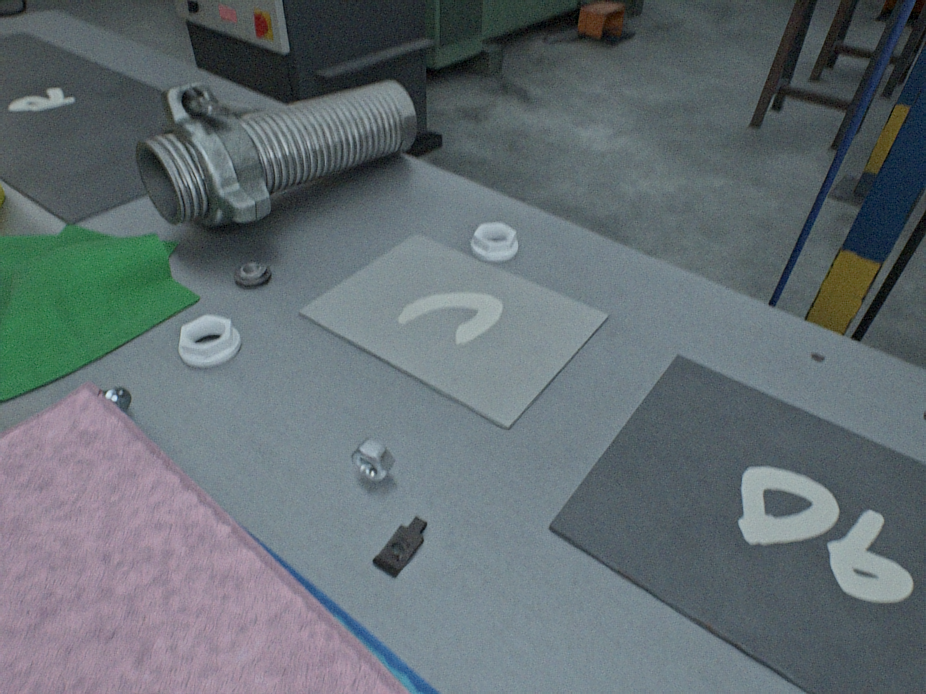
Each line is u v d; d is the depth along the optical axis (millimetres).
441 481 311
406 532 286
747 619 260
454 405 349
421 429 336
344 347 383
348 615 257
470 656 249
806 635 256
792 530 291
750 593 268
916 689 241
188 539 276
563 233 485
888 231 1333
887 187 1294
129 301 408
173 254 452
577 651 252
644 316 412
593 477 311
